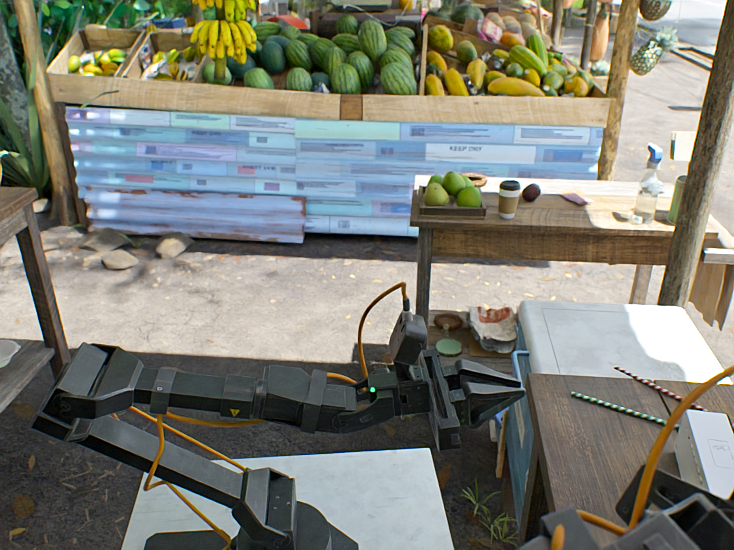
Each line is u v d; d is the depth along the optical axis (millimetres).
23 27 3297
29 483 2018
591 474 821
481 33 4313
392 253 3490
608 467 831
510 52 3755
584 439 878
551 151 3314
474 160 3379
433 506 1016
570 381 993
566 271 3301
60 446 2166
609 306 1600
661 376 1344
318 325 2845
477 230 2005
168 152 3526
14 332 2794
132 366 743
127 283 3192
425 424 2266
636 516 391
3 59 3993
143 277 3248
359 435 2216
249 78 3376
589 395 963
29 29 3307
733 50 1587
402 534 968
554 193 2190
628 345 1447
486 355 2279
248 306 2992
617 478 814
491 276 3257
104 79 3437
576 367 1373
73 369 717
